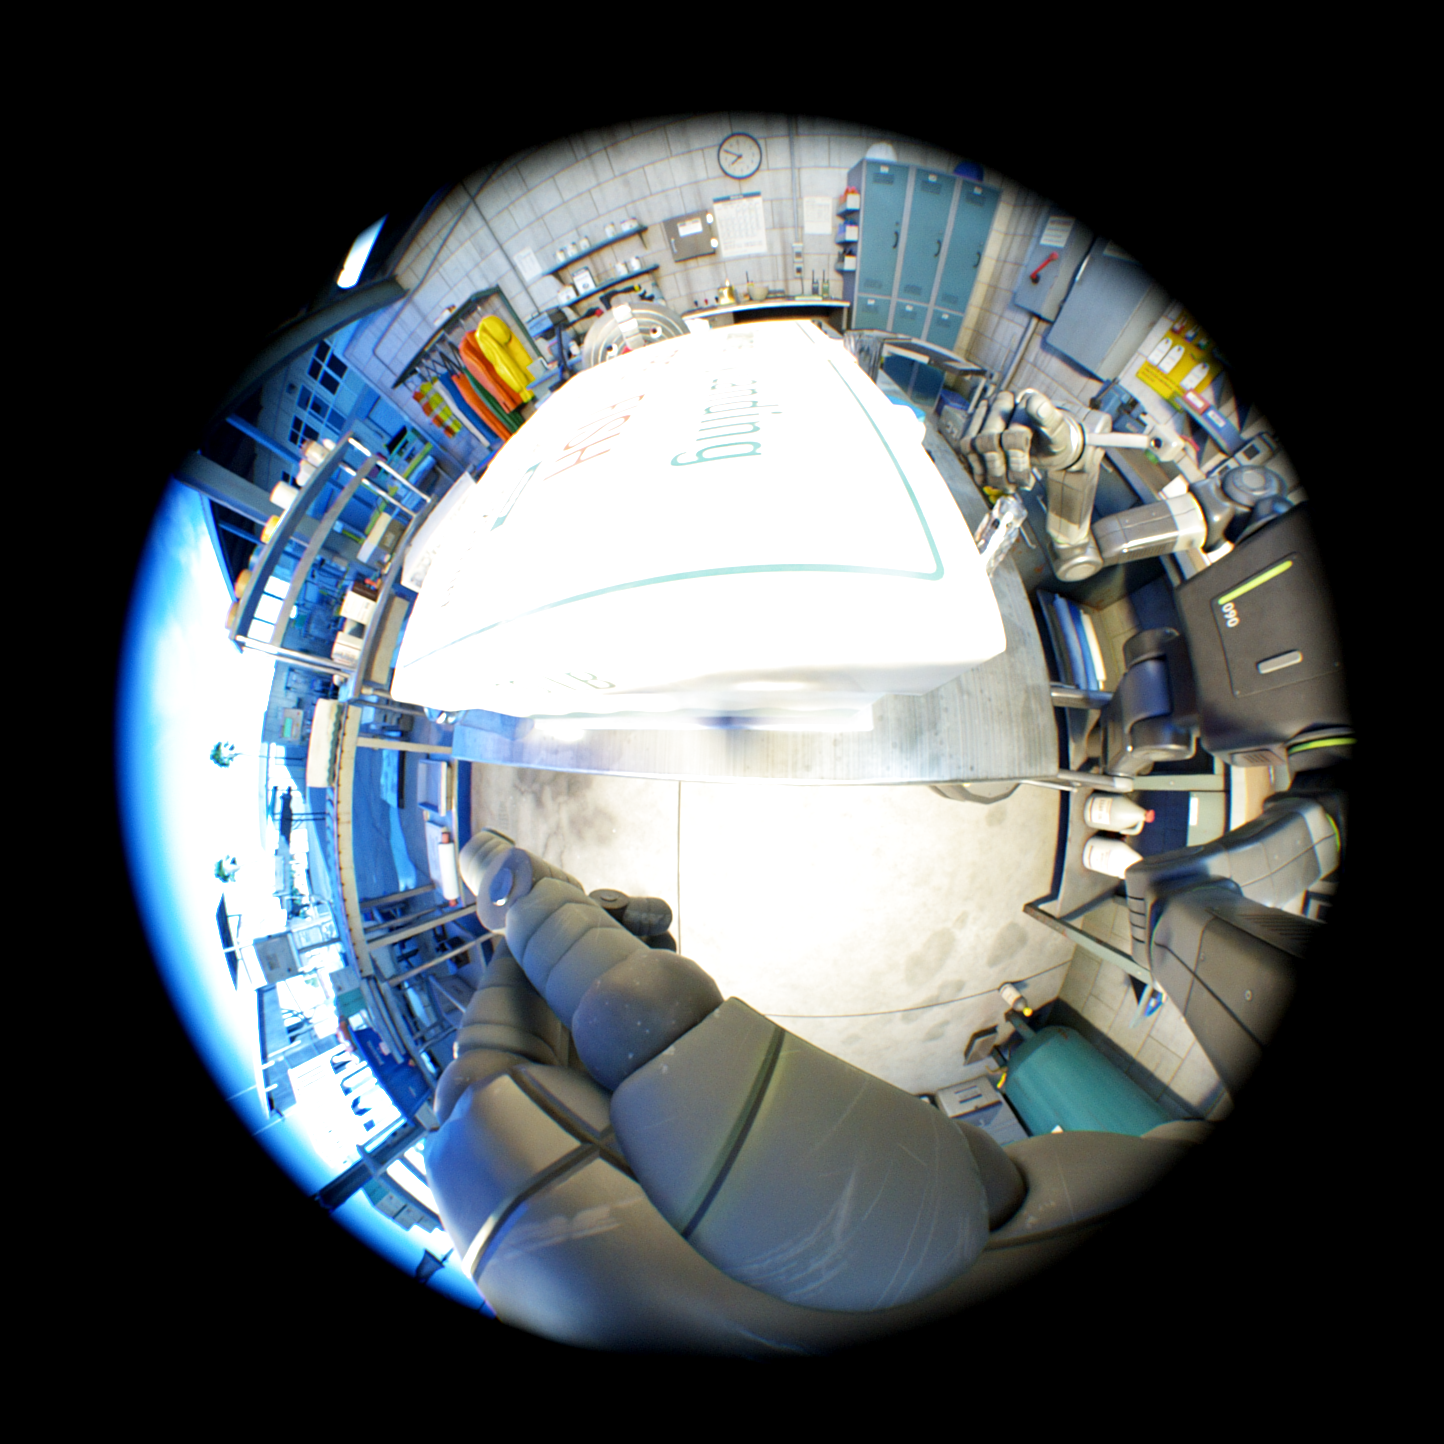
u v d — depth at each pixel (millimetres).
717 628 52
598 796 1165
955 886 864
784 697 119
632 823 1124
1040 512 554
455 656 68
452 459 1342
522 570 66
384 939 480
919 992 811
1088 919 605
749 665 67
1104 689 610
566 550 63
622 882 1102
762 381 65
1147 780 294
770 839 1025
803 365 64
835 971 905
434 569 89
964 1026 711
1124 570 365
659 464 62
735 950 987
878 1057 775
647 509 59
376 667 614
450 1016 791
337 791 437
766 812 1040
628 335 139
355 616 474
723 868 1040
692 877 1055
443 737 1476
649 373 84
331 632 2428
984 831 868
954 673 59
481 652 65
